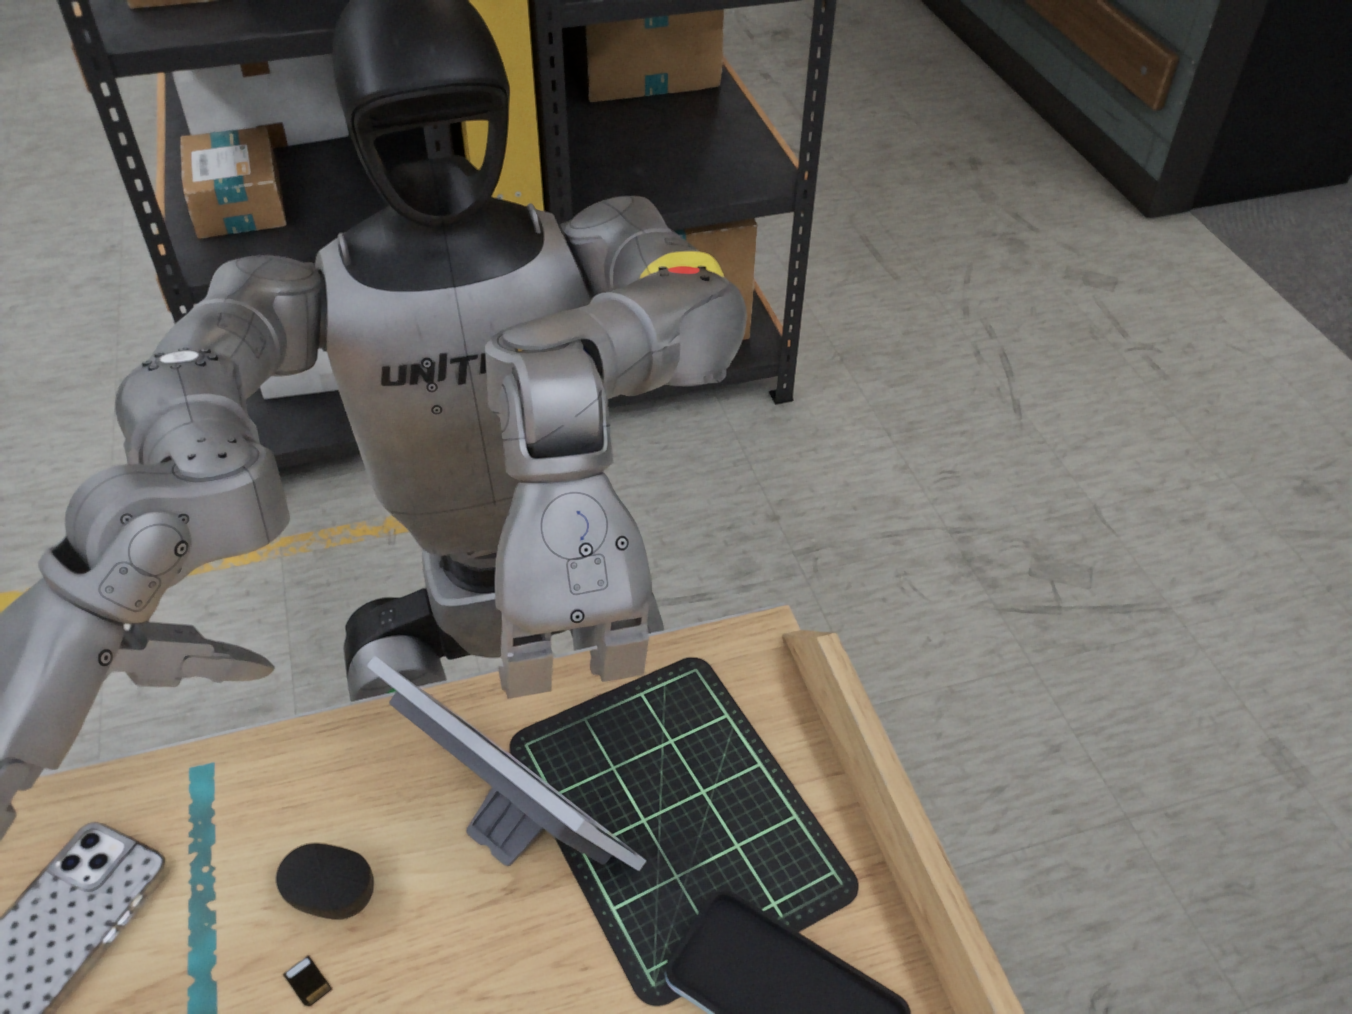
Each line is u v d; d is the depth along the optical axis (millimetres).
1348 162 3109
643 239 863
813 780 892
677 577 2160
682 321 760
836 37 3732
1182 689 2005
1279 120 2934
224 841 849
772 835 857
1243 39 2714
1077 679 2016
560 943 801
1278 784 1880
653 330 715
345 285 877
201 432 617
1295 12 2716
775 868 839
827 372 2576
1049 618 2108
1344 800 1862
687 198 2128
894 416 2479
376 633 1164
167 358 707
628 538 659
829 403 2505
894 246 2920
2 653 566
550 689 693
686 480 2336
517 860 843
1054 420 2479
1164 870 1774
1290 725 1958
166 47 1654
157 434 637
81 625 563
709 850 848
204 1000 770
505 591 645
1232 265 2888
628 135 2282
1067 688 2002
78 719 563
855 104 3427
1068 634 2083
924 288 2799
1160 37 2849
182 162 2015
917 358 2615
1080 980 1656
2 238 2879
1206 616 2117
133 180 1767
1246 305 2774
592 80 2336
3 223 2925
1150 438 2445
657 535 2232
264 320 820
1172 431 2461
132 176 1762
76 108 3333
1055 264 2878
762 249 2902
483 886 829
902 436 2436
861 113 3390
